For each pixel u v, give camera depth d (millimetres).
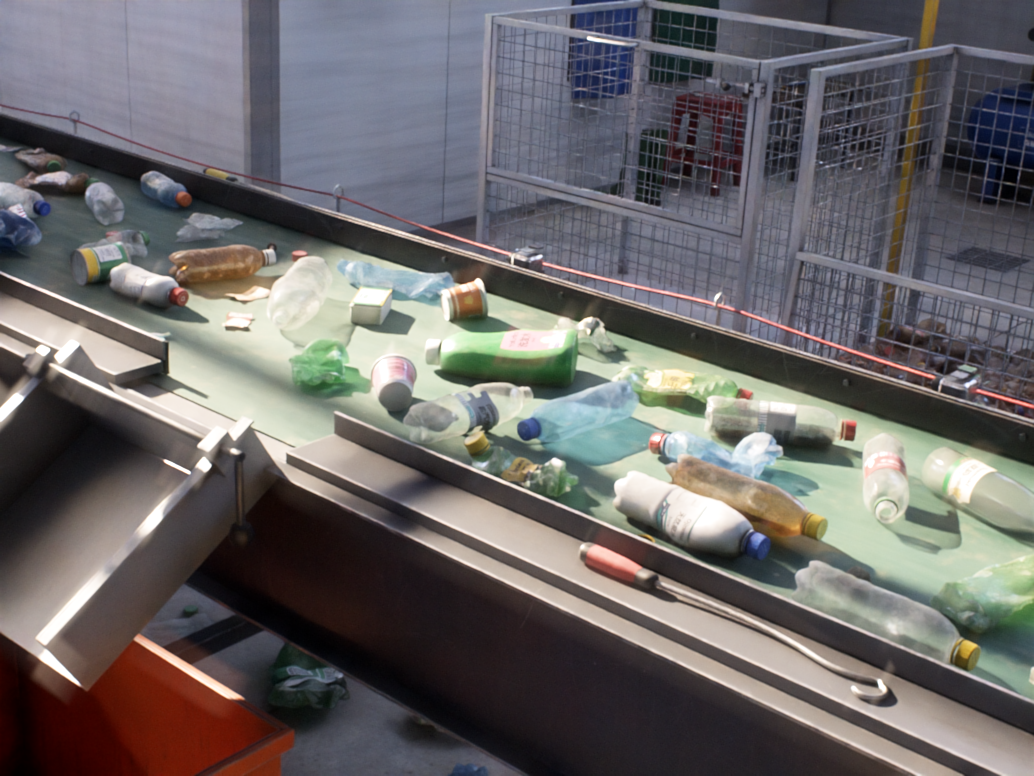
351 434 2120
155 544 1954
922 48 4375
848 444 2284
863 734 1537
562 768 1865
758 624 1681
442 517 1913
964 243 6724
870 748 1514
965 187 7780
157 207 3364
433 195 6354
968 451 2282
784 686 1602
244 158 5561
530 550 1841
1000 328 5599
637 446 2235
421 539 1892
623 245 5314
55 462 2262
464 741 1925
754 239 4056
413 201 6270
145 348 2409
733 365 2562
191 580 2274
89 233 3143
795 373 2484
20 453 2215
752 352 2530
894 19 8212
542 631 1829
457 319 2730
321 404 2326
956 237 6816
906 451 2270
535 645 1843
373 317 2682
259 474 2064
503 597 1860
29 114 6450
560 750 1860
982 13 7881
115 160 3617
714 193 7309
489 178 4620
